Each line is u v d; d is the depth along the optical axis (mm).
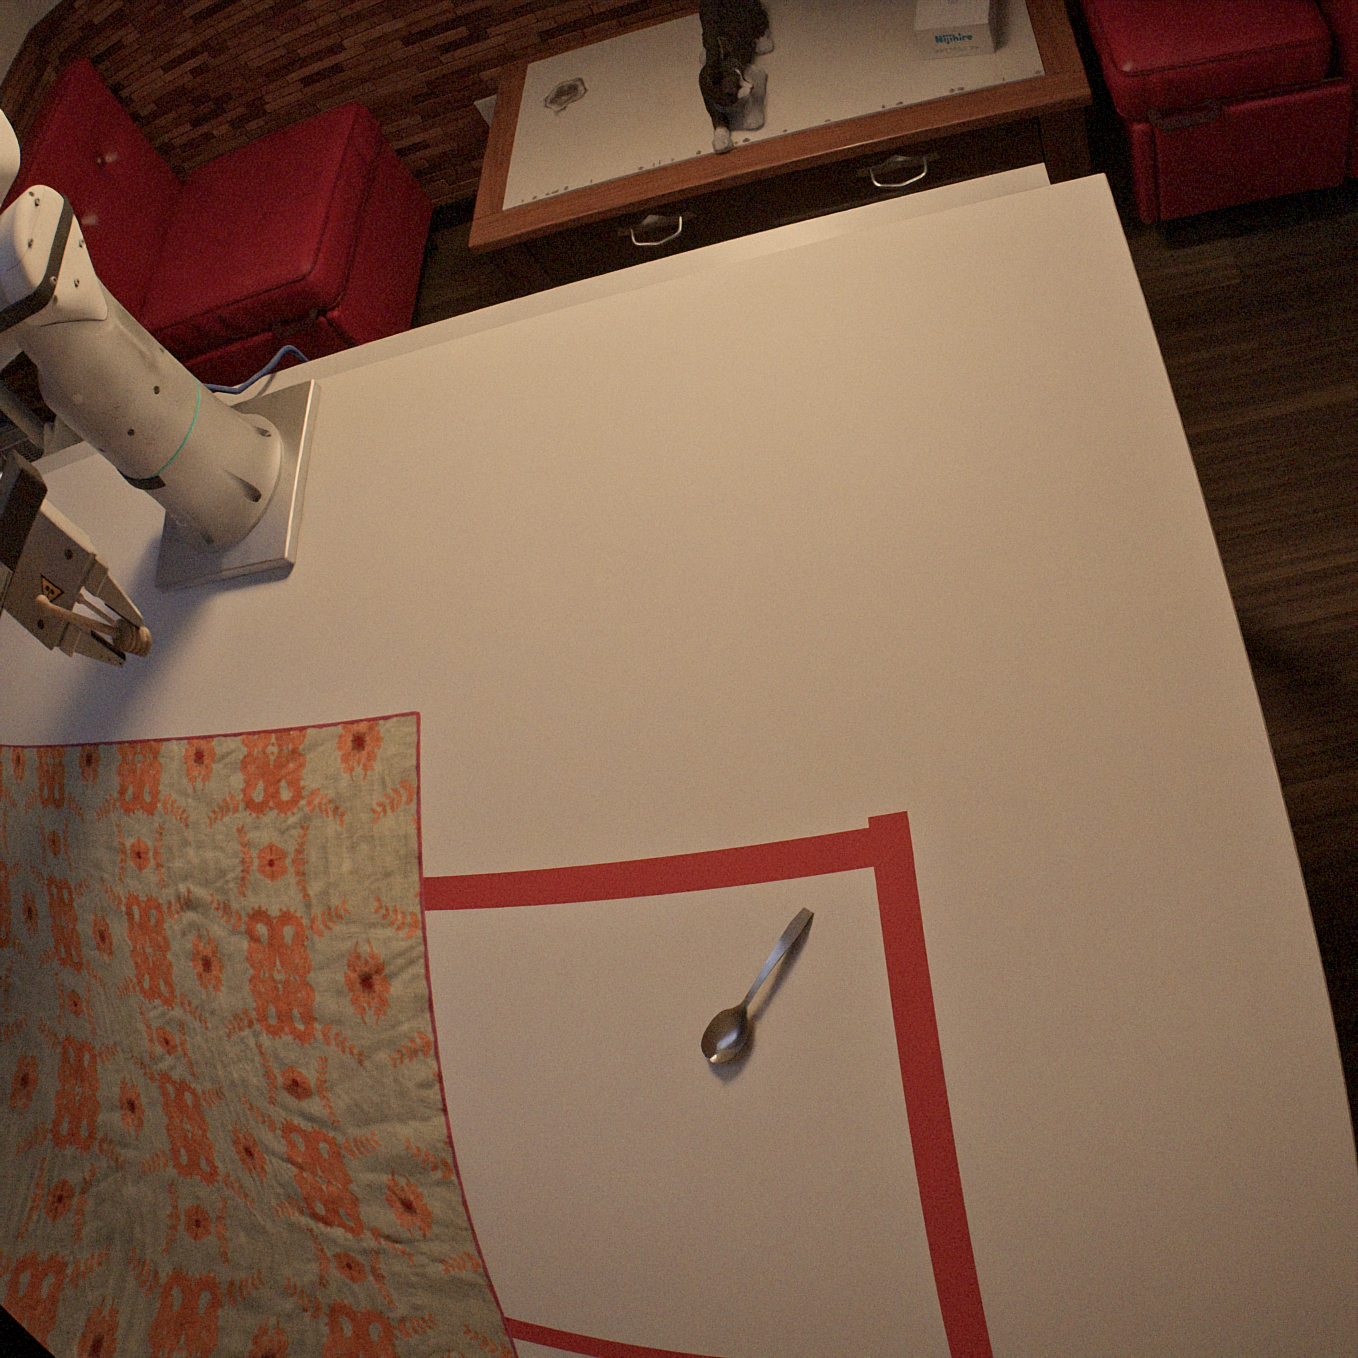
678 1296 585
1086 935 696
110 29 1747
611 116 1869
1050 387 918
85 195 1743
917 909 726
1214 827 716
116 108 1854
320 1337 540
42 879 831
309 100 2041
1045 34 1763
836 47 1840
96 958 774
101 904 811
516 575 926
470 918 773
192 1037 725
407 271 2156
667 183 1756
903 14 1851
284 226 1854
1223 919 683
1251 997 651
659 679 852
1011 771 765
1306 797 1464
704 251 1075
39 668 987
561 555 927
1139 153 1758
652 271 1076
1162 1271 555
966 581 846
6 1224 617
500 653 890
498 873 789
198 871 824
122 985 756
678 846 779
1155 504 847
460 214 2377
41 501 456
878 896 735
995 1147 629
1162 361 910
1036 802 750
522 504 962
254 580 982
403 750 858
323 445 1050
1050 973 687
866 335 981
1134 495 855
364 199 2000
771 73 1839
